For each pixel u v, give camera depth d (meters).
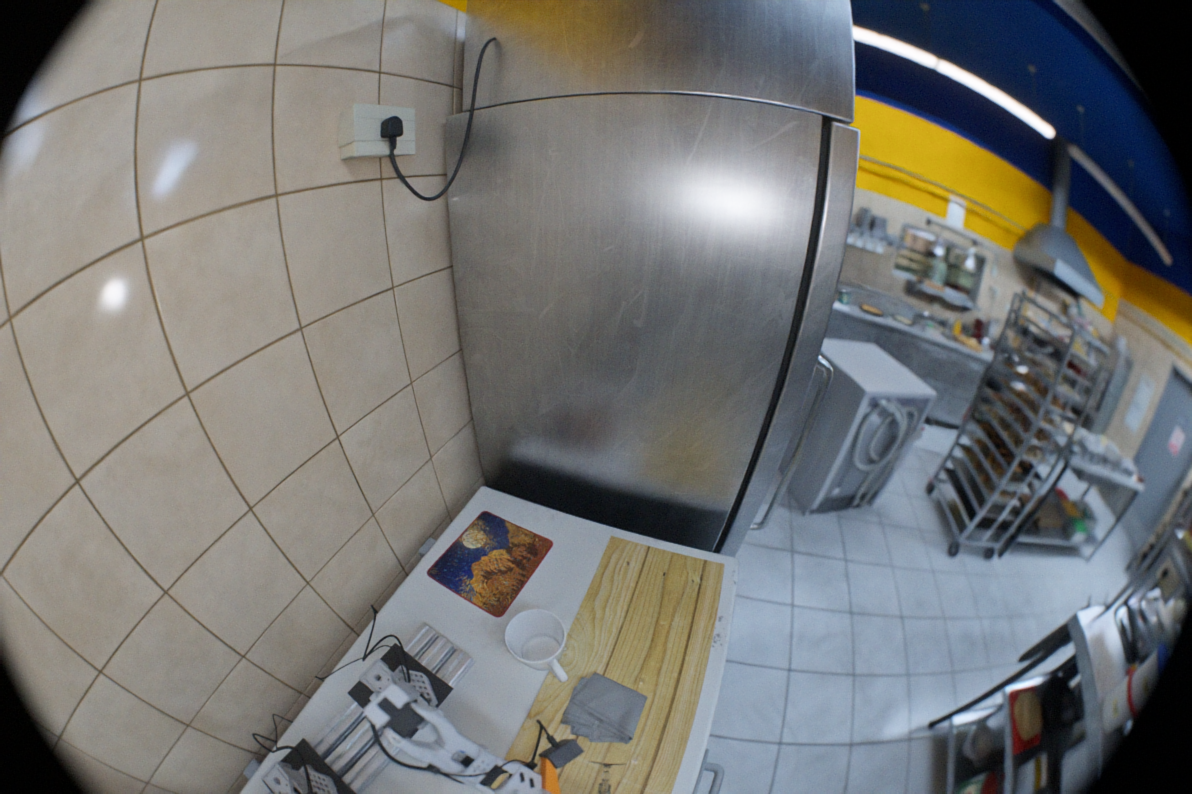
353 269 0.496
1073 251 1.087
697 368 0.621
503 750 0.386
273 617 0.402
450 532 0.765
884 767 0.601
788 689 1.051
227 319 0.313
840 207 0.406
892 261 2.649
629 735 0.398
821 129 0.357
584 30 0.383
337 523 0.551
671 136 0.445
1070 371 0.694
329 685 0.419
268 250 0.345
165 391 0.242
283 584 0.431
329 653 0.518
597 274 0.601
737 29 0.315
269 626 0.392
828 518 1.841
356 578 0.602
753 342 0.561
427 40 0.421
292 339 0.421
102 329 0.145
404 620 0.569
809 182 0.406
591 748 0.396
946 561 1.401
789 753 0.807
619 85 0.424
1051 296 1.706
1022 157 1.262
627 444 0.759
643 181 0.496
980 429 1.417
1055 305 1.705
